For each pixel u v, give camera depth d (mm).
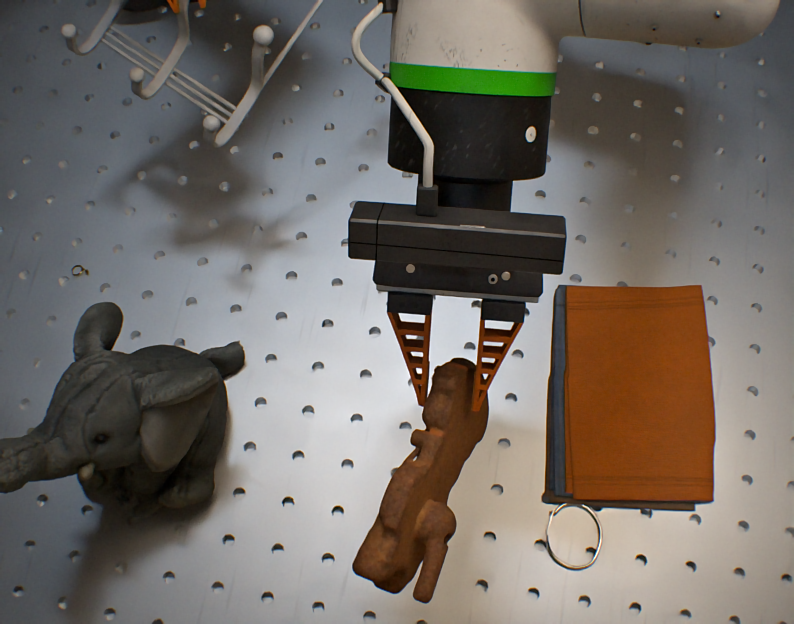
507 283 645
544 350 1081
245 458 1035
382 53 1238
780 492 1016
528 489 1021
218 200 1156
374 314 1099
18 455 780
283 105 1208
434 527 651
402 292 664
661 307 1085
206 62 1236
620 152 1179
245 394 1063
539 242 571
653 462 1016
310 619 970
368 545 642
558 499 1010
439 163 596
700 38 557
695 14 539
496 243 575
